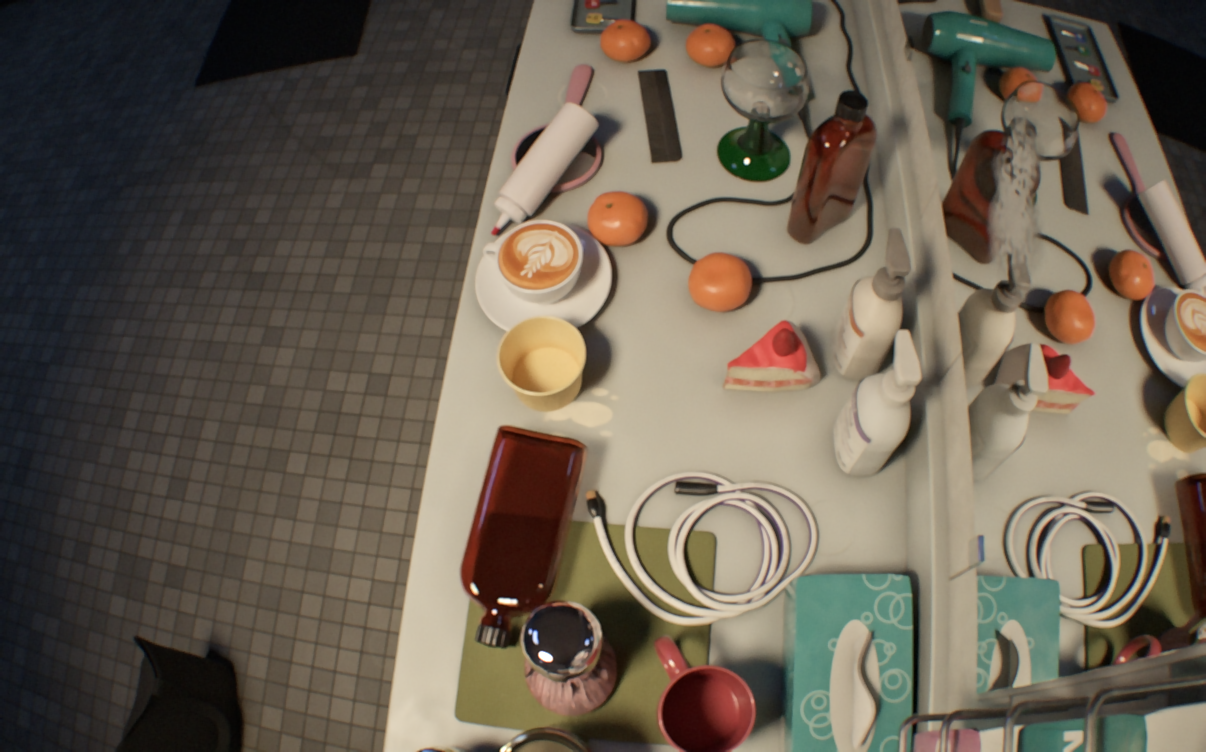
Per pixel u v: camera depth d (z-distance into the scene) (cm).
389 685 146.4
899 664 64.7
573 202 95.6
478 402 84.6
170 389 177.0
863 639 65.0
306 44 228.4
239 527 161.4
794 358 78.0
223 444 170.2
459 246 190.5
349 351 179.4
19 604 152.8
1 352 185.1
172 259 194.4
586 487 80.1
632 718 69.5
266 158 207.9
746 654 72.1
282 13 237.5
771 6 101.4
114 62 238.3
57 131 224.6
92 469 168.3
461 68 218.7
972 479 63.5
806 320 87.4
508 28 225.8
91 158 216.0
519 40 223.0
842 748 61.7
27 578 155.8
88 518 162.7
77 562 157.8
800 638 66.3
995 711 40.2
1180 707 22.7
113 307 188.9
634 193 95.8
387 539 159.7
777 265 90.6
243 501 164.0
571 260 84.5
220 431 171.6
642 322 88.0
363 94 216.5
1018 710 32.2
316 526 161.2
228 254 193.7
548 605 63.7
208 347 181.6
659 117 101.1
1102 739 25.5
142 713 108.7
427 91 215.2
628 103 102.6
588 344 87.1
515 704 70.4
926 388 74.6
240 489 165.3
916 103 84.3
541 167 90.7
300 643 150.2
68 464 169.1
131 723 106.6
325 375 176.8
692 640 72.6
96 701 143.1
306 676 147.1
